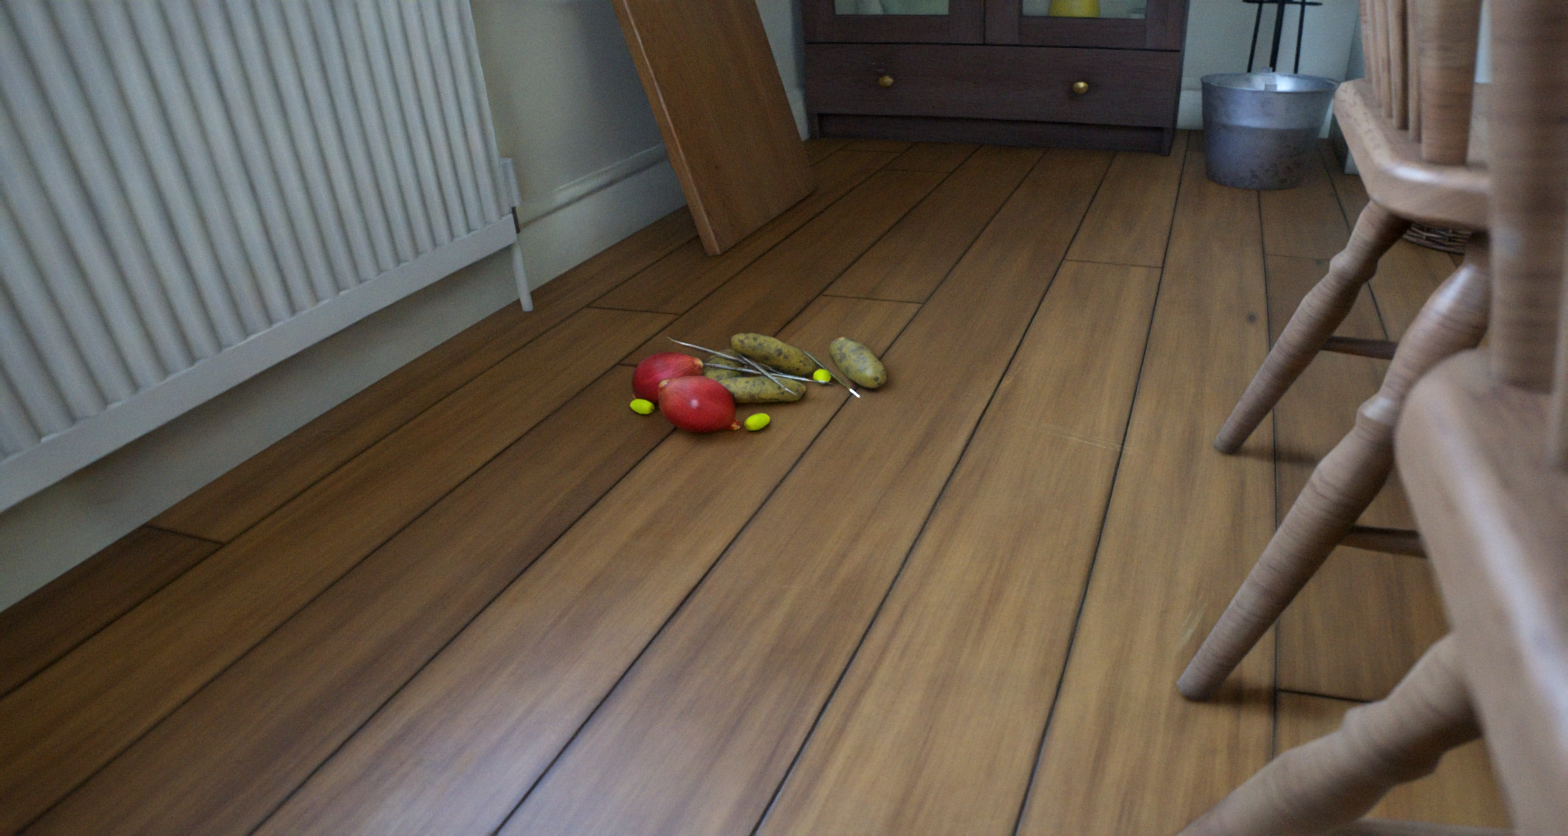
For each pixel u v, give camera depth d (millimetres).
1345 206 1828
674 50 1539
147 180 825
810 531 923
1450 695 308
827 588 845
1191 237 1666
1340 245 1616
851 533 917
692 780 658
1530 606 179
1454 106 463
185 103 842
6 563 838
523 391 1214
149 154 826
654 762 673
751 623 807
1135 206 1841
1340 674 715
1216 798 620
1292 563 627
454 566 891
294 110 960
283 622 823
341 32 995
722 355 1194
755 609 823
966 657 760
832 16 2235
